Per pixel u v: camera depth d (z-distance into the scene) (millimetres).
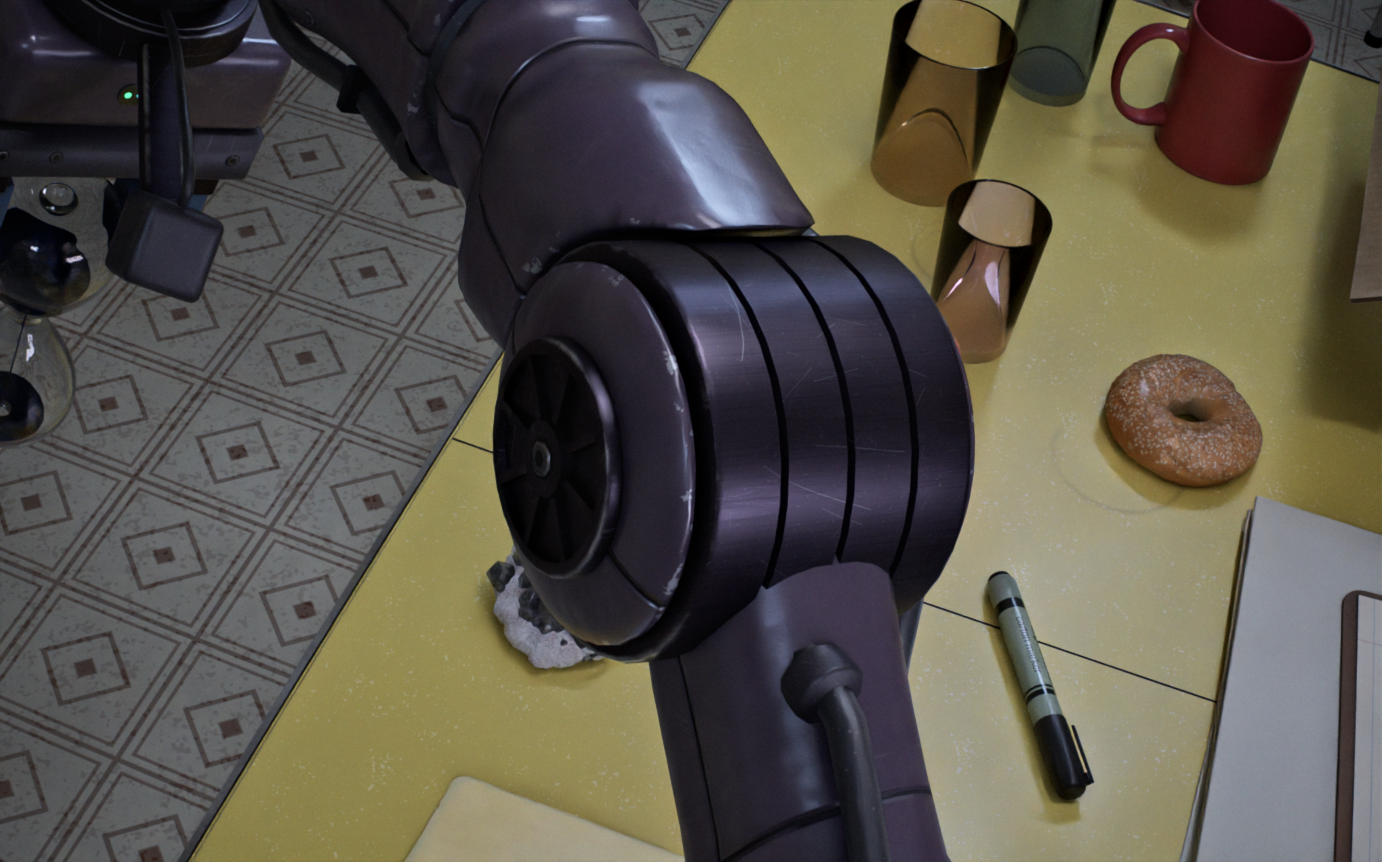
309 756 913
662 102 378
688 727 356
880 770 344
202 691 1856
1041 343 1177
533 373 354
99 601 1911
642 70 385
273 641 1909
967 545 1058
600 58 393
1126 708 996
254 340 2185
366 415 2130
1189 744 985
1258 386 1177
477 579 999
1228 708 976
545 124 376
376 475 2074
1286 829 929
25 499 1985
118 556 1953
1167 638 1031
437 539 1014
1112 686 1004
